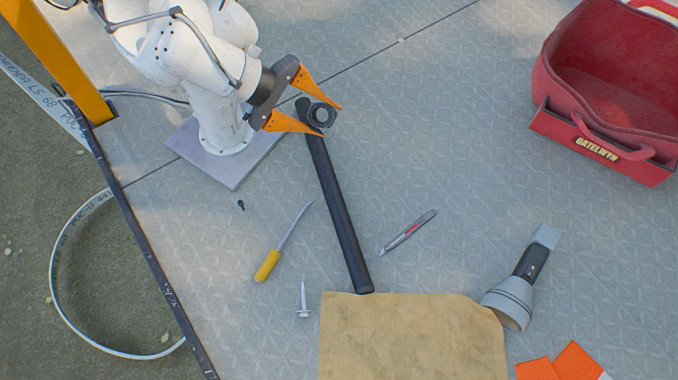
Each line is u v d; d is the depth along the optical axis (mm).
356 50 1191
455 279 925
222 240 954
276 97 716
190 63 606
